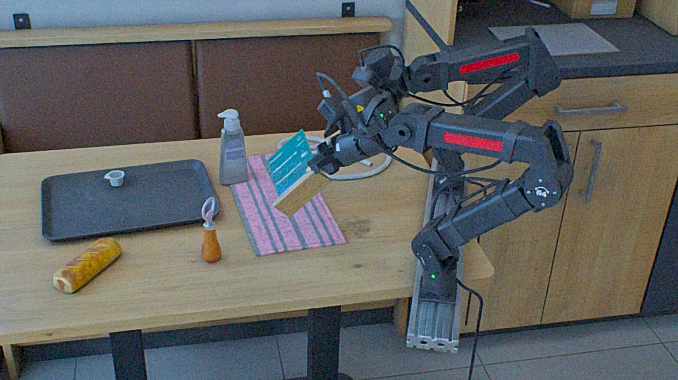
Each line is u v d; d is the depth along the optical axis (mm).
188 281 1604
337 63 2511
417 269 1611
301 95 2530
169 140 2503
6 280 1588
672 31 2297
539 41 1660
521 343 2581
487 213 1388
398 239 1751
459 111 2115
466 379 2438
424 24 2349
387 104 1437
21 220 1765
